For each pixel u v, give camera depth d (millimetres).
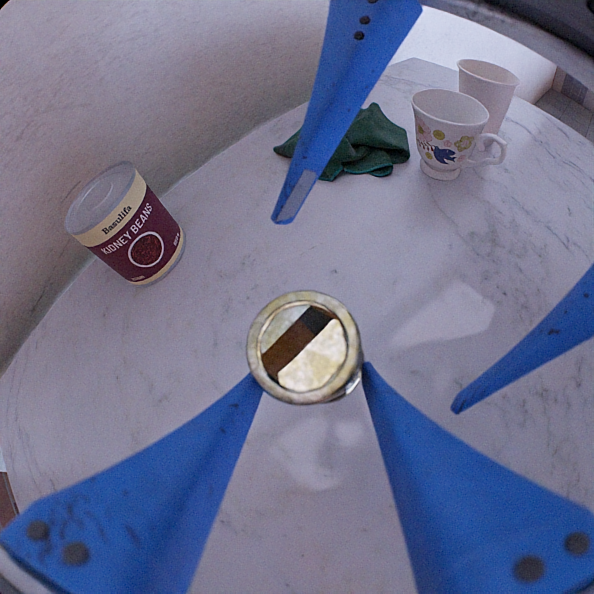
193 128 410
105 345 300
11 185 247
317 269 288
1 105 166
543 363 58
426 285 259
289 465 214
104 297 334
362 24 63
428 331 240
